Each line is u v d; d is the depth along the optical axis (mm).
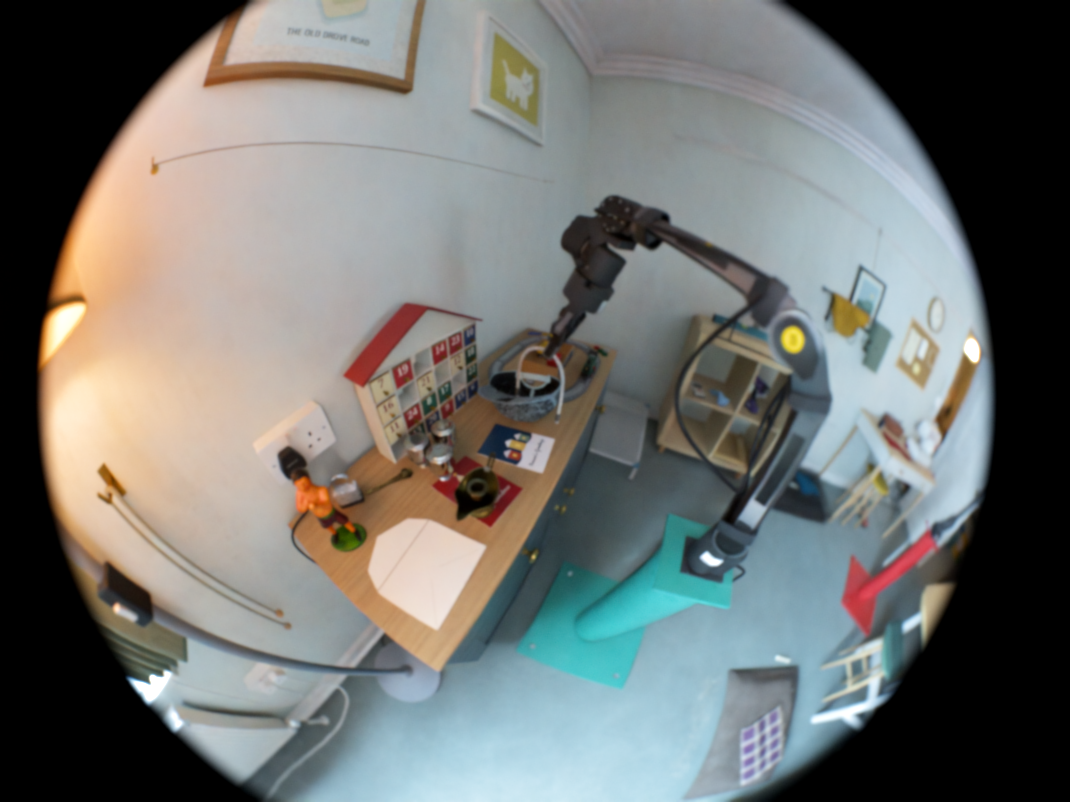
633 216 285
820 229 673
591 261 366
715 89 535
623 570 1021
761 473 240
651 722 422
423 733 411
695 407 1711
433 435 528
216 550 230
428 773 254
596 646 739
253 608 283
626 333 1716
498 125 536
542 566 1056
